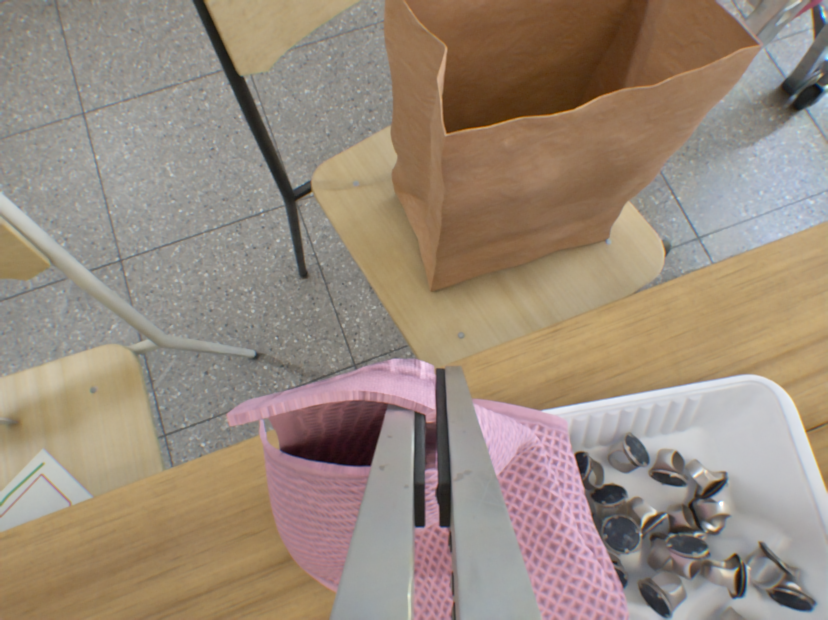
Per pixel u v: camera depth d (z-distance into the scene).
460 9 0.519
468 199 0.522
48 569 0.395
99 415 0.711
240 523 0.403
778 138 1.342
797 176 1.313
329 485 0.199
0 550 0.398
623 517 0.385
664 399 0.390
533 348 0.439
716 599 0.378
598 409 0.387
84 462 0.695
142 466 0.693
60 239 1.270
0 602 0.389
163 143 1.340
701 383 0.391
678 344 0.440
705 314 0.447
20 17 1.444
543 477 0.356
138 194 1.302
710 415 0.412
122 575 0.394
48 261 0.537
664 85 0.433
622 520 0.384
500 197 0.534
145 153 1.332
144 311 1.222
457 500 0.092
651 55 0.537
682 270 1.248
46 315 1.220
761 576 0.387
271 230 1.276
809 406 0.426
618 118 0.470
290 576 0.393
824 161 1.324
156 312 1.221
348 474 0.152
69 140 1.342
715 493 0.386
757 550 0.373
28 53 1.413
